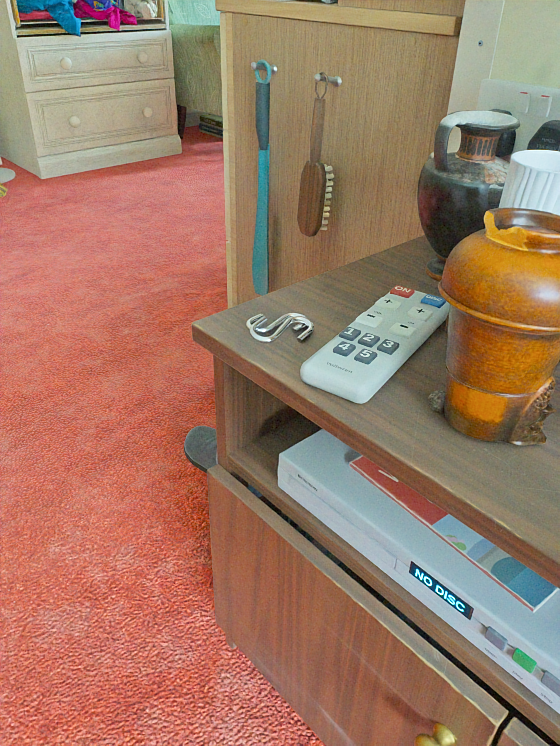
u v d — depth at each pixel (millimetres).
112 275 1982
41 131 2747
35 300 1826
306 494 615
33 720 822
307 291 678
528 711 477
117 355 1583
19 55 2556
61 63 2647
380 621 555
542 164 504
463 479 434
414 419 490
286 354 568
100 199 2605
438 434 475
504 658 484
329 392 519
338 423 492
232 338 590
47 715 827
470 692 502
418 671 535
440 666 520
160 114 3096
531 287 382
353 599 574
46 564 1033
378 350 537
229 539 736
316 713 726
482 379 432
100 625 941
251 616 769
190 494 1176
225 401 663
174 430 1335
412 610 544
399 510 568
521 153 493
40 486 1185
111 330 1688
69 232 2284
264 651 777
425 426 483
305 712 749
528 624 472
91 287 1906
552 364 426
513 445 466
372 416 492
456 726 522
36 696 848
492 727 486
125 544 1072
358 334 556
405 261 753
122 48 2832
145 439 1308
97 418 1364
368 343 540
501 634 477
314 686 704
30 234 2259
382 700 600
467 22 741
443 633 523
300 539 631
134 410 1391
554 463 450
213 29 2832
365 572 578
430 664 521
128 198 2624
